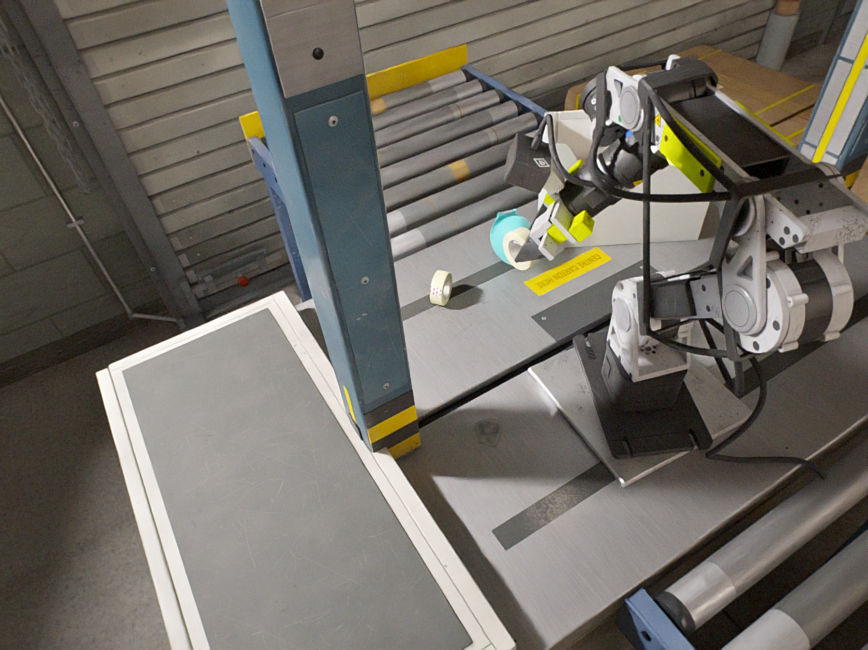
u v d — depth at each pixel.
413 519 0.697
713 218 1.105
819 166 0.482
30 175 1.787
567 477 0.772
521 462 0.792
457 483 0.778
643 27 2.598
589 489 0.758
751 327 0.505
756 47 3.083
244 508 0.719
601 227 1.047
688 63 0.588
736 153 0.513
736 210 0.474
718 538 0.816
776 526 0.708
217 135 1.930
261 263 2.246
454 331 0.961
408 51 2.098
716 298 0.558
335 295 0.565
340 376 0.715
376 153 0.495
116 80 1.690
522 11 2.238
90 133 1.716
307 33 0.404
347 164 0.483
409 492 0.719
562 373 0.873
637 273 1.020
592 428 0.806
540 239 0.730
